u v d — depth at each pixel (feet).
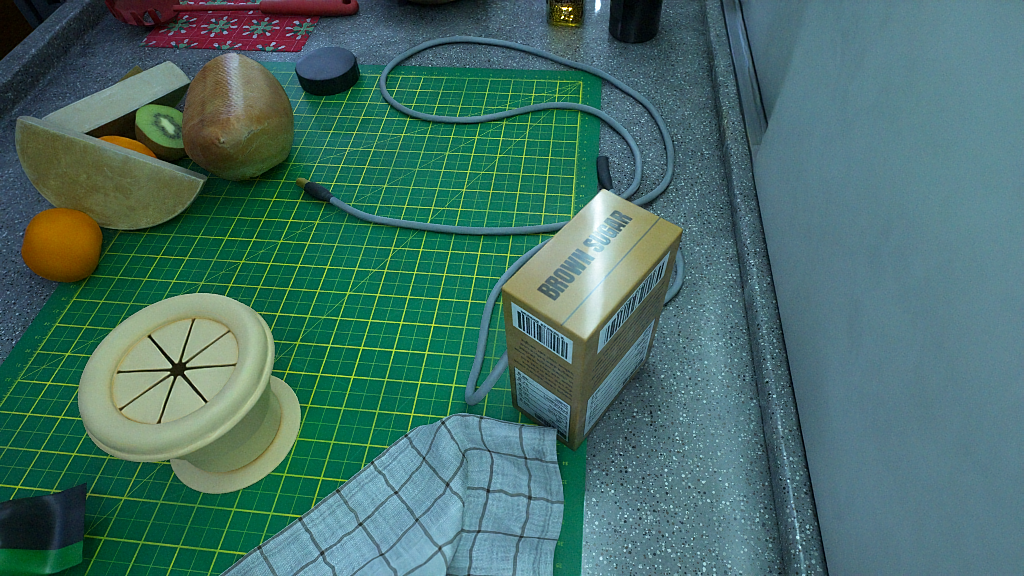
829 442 1.128
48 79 2.318
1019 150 0.685
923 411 0.837
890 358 0.932
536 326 1.046
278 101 1.842
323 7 2.494
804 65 1.386
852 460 1.033
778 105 1.555
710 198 1.806
